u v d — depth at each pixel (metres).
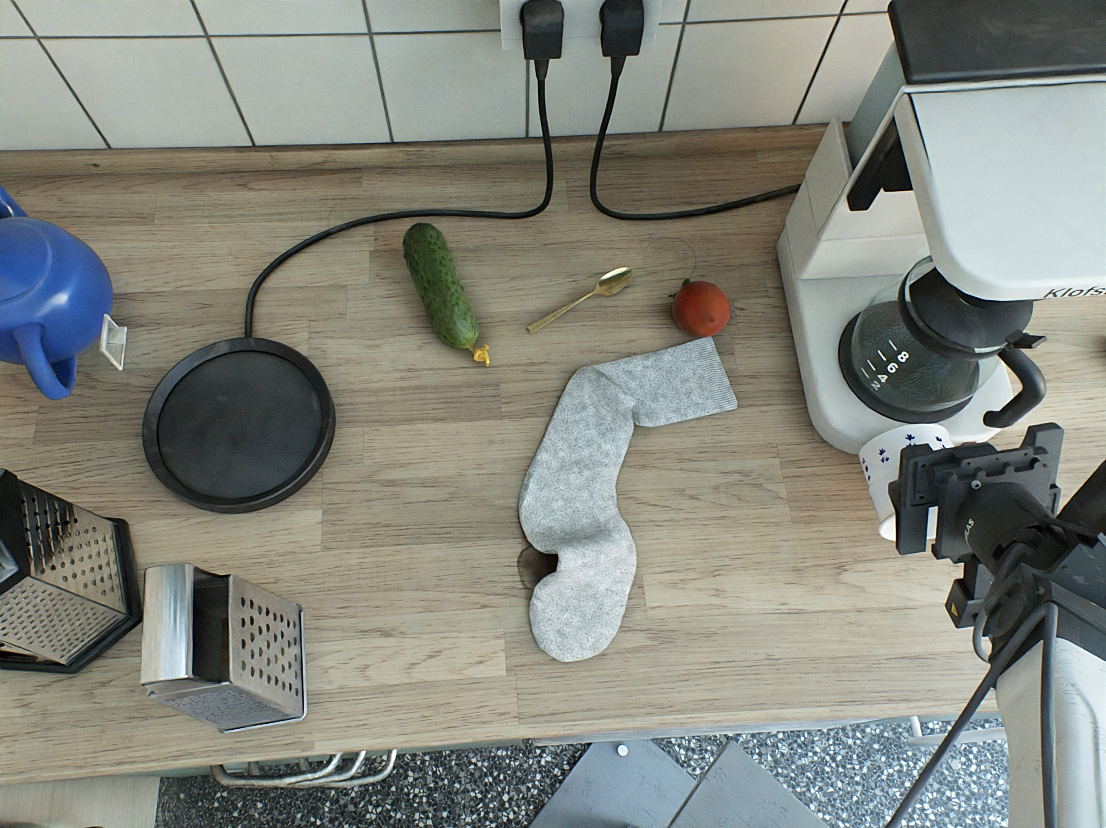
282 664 0.742
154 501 0.858
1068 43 0.671
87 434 0.882
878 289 0.914
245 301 0.944
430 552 0.843
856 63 0.930
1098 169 0.643
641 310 0.950
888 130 0.699
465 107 0.945
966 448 0.660
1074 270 0.611
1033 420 0.910
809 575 0.843
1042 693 0.446
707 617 0.826
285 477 0.854
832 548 0.854
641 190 1.010
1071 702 0.466
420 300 0.949
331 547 0.843
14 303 0.810
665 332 0.940
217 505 0.834
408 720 0.786
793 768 1.632
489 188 1.007
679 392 0.905
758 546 0.853
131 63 0.867
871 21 0.880
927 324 0.753
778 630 0.823
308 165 1.003
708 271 0.970
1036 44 0.671
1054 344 0.944
